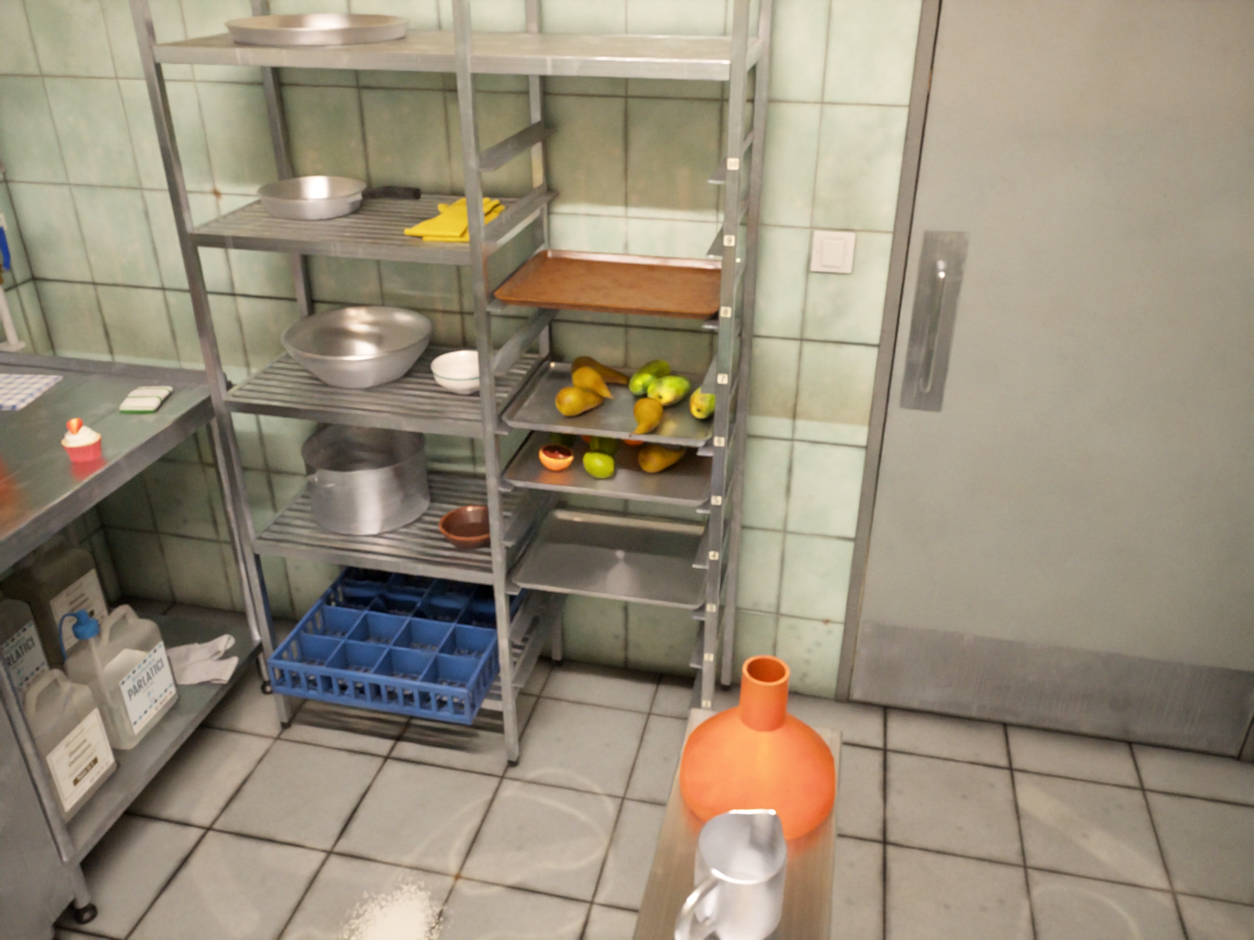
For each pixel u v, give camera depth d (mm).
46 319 2708
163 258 2542
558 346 2413
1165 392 2145
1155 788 2437
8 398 2262
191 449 2804
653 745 2563
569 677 2794
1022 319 2141
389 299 2455
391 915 2121
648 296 1998
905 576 2487
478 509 2414
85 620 2168
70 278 2631
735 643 2700
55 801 1972
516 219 2019
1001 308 2140
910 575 2482
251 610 2603
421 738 2583
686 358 2355
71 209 2535
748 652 2704
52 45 2344
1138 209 1994
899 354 2234
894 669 2618
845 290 2200
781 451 2411
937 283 2089
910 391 2266
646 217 2223
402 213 2142
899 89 1994
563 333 2395
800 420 2364
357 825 2334
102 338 2696
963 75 1953
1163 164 1948
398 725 2625
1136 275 2051
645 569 2321
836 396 2317
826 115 2046
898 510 2409
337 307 2496
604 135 2161
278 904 2146
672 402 2140
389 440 2564
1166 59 1868
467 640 2545
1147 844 2289
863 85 2005
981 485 2333
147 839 2298
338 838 2302
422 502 2446
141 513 2955
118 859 2248
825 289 2209
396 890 2177
